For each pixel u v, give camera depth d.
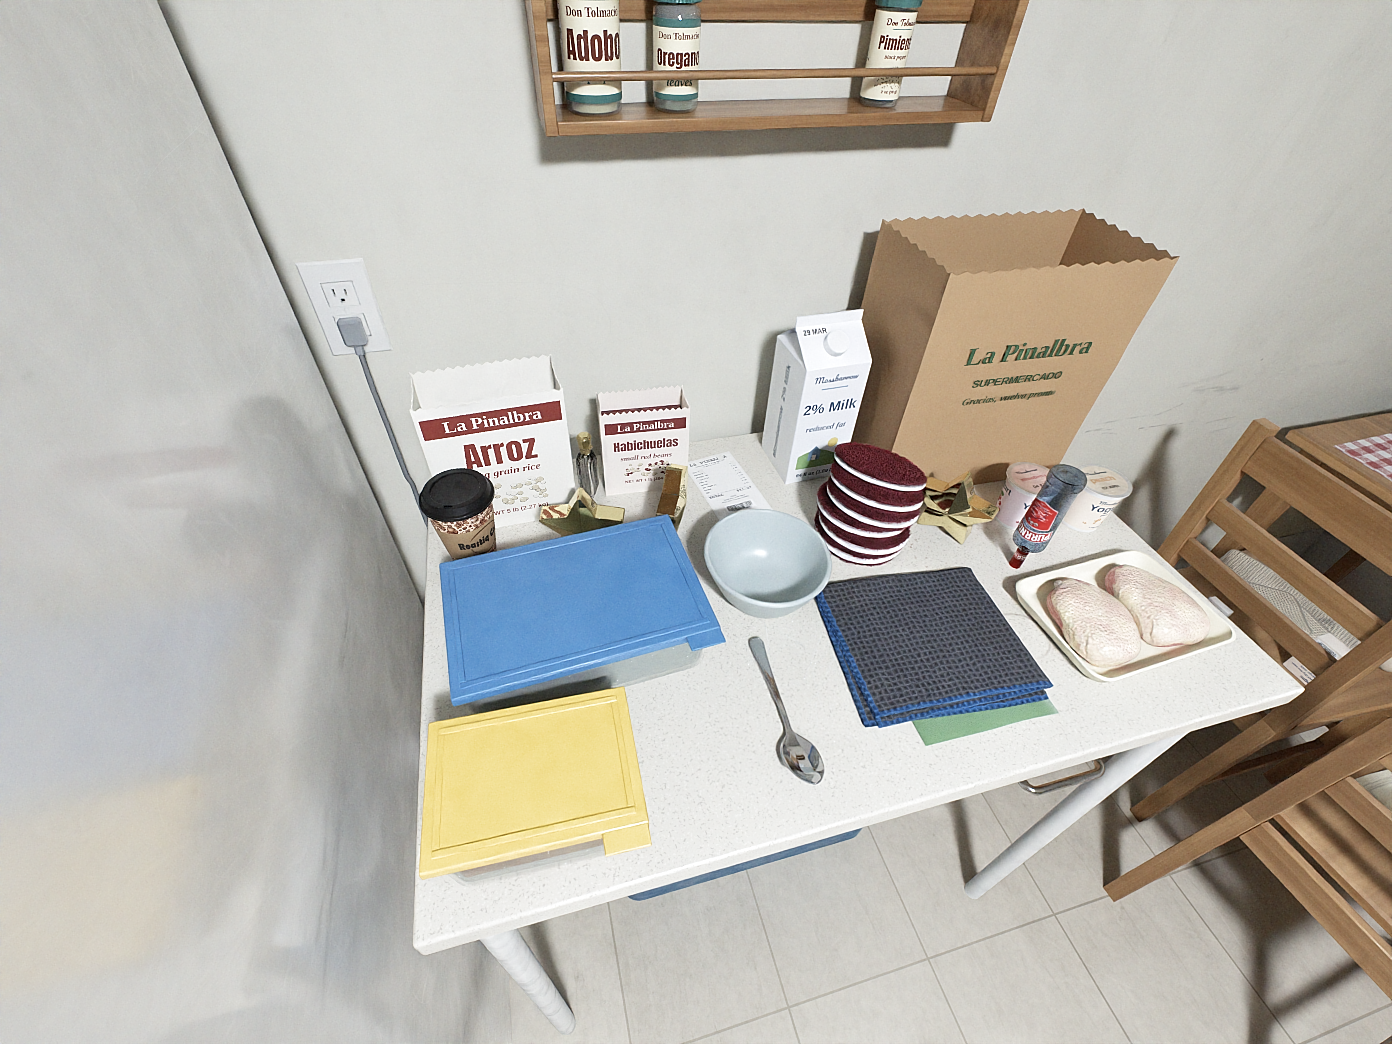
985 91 0.687
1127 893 1.303
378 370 0.797
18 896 0.242
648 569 0.683
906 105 0.697
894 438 0.825
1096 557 0.826
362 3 0.560
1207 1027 1.190
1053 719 0.655
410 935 0.678
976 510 0.790
